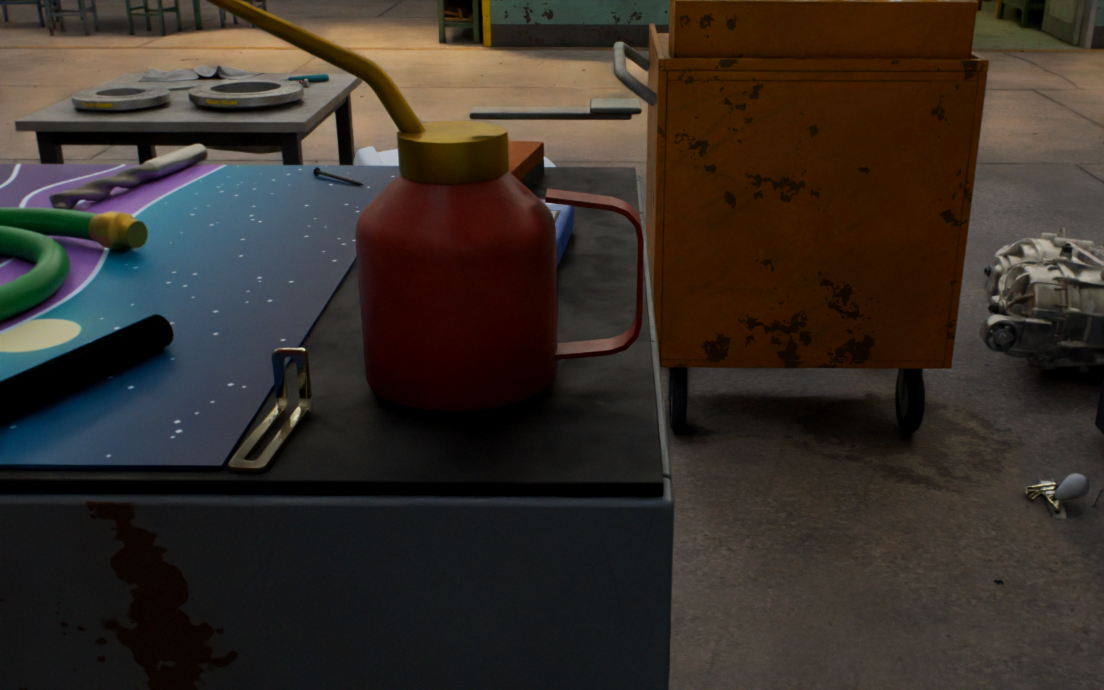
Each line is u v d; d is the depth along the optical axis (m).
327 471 0.459
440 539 0.456
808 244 2.395
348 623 0.471
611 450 0.476
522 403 0.514
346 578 0.463
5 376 0.538
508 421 0.500
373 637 0.473
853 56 2.273
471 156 0.481
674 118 2.302
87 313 0.613
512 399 0.506
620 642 0.473
